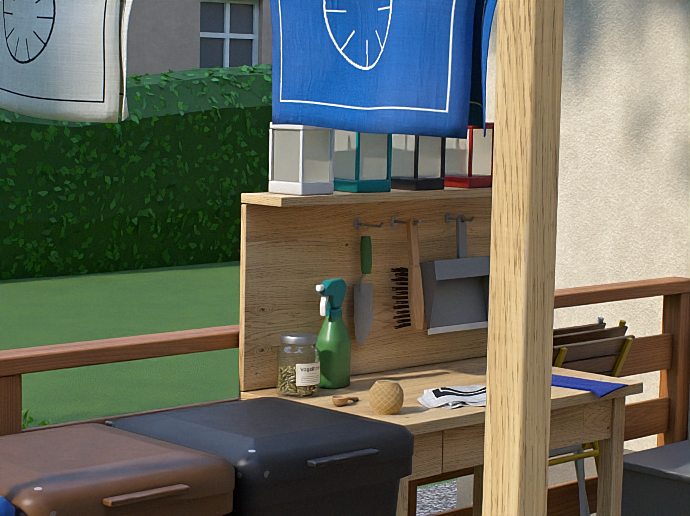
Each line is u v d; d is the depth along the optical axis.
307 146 3.949
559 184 5.694
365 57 1.172
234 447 3.343
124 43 1.401
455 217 4.439
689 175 5.319
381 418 3.748
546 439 1.055
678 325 5.298
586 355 4.675
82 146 13.346
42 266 13.267
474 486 4.603
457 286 4.469
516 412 1.038
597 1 5.535
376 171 4.113
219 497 3.225
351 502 3.502
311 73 1.204
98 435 3.380
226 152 14.476
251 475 3.282
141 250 13.942
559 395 4.066
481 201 4.543
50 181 13.188
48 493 2.967
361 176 4.084
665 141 5.377
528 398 1.039
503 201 1.036
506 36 1.026
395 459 3.541
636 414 5.219
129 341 3.844
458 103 1.125
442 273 4.362
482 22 1.134
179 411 3.652
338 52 1.190
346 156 4.103
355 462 3.461
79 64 1.421
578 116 5.619
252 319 4.022
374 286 4.293
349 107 1.183
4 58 1.475
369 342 4.299
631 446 5.542
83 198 13.396
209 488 3.198
